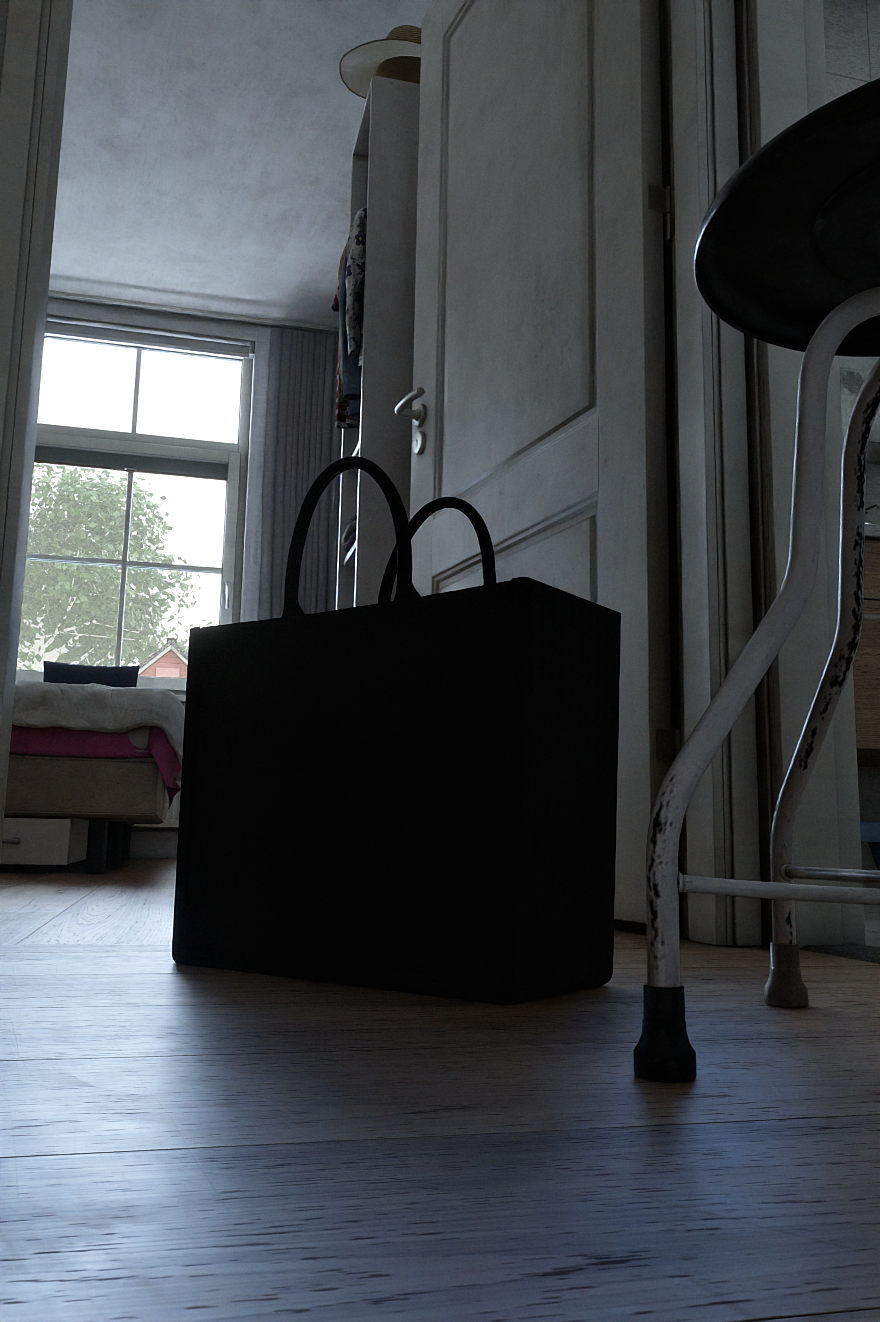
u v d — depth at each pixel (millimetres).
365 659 966
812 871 830
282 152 4615
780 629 637
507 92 2102
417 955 884
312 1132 462
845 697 1408
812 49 1562
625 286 1645
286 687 1021
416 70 3031
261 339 5967
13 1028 692
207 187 4875
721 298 838
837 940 1334
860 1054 658
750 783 1376
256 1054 624
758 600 1420
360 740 955
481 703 882
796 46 1537
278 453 5865
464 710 891
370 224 2683
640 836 1489
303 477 5870
